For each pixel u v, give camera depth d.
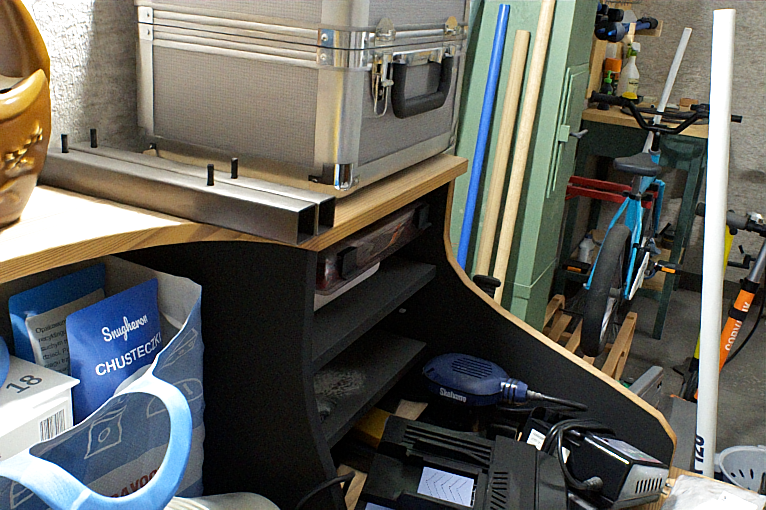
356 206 0.724
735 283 3.604
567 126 1.658
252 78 0.703
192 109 0.741
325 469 0.714
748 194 3.476
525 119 1.610
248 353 0.711
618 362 2.559
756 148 3.411
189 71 0.730
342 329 0.789
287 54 0.679
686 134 2.863
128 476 0.664
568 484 0.839
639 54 3.509
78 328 0.610
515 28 1.630
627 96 2.531
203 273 0.708
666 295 3.072
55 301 0.660
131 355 0.648
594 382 0.942
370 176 0.747
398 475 0.756
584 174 3.414
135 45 0.792
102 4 0.741
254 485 0.755
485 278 1.166
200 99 0.734
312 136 0.694
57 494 0.450
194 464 0.727
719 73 0.954
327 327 0.790
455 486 0.739
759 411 2.650
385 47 0.716
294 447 0.719
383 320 1.048
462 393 0.903
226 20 0.696
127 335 0.646
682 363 2.950
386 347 1.003
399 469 0.765
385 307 0.858
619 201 2.404
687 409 1.886
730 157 3.466
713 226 0.987
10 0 0.562
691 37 3.400
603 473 0.811
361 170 0.725
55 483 0.452
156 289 0.689
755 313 3.499
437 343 1.021
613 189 2.550
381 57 0.700
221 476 0.771
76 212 0.638
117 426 0.635
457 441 0.819
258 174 0.729
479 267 1.714
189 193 0.633
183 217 0.644
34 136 0.579
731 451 1.867
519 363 0.978
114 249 0.604
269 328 0.692
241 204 0.614
